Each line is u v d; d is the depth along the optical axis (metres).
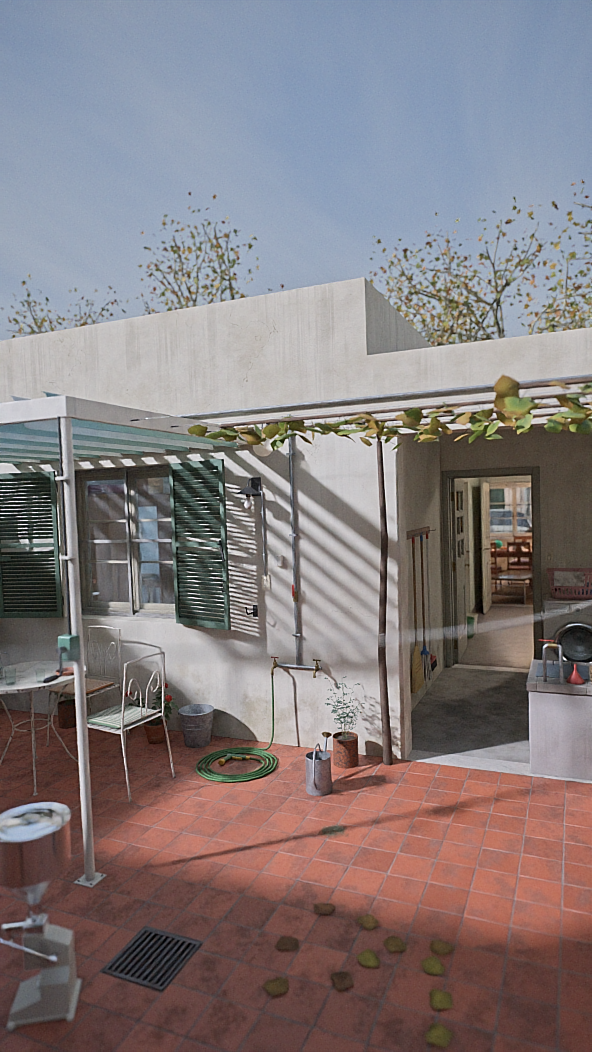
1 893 3.147
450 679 6.560
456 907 2.921
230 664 5.102
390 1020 2.300
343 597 4.696
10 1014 2.328
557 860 3.267
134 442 4.448
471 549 9.998
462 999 2.385
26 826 2.344
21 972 2.604
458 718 5.402
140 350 5.257
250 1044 2.219
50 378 5.641
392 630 4.567
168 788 4.254
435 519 6.681
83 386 5.506
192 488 5.036
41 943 2.371
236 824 3.746
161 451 5.104
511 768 4.381
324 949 2.678
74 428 3.608
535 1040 2.194
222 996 2.440
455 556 7.093
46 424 3.418
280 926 2.832
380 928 2.796
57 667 4.665
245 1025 2.301
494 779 4.221
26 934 2.368
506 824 3.640
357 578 4.646
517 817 3.716
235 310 4.899
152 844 3.556
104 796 4.169
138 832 3.693
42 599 5.733
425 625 6.177
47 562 5.692
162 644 5.345
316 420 4.696
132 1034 2.278
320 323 4.640
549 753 4.240
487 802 3.908
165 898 3.062
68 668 4.542
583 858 3.276
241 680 5.072
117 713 4.370
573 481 6.435
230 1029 2.285
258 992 2.454
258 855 3.409
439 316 16.609
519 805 3.857
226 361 4.955
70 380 5.557
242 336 4.889
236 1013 2.356
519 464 6.624
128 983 2.523
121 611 5.738
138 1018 2.348
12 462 5.662
